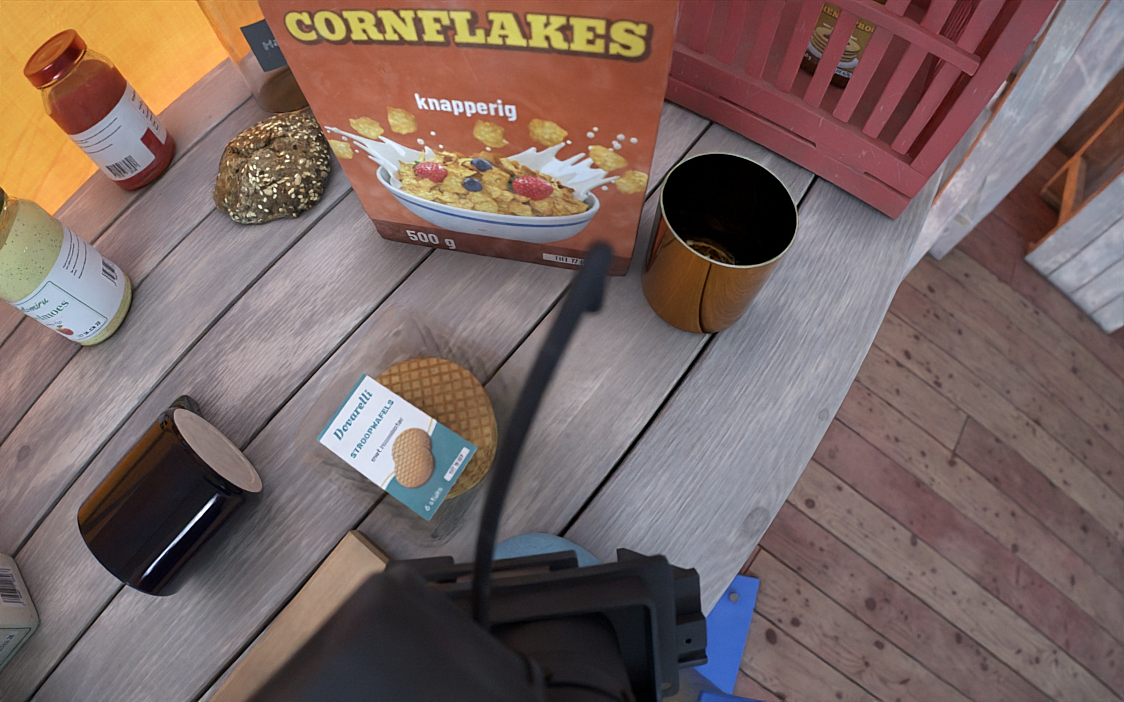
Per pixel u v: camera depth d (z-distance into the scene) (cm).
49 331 41.0
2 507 33.9
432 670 8.7
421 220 36.5
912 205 37.3
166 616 29.9
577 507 31.0
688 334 34.9
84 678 28.0
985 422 105.6
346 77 25.2
